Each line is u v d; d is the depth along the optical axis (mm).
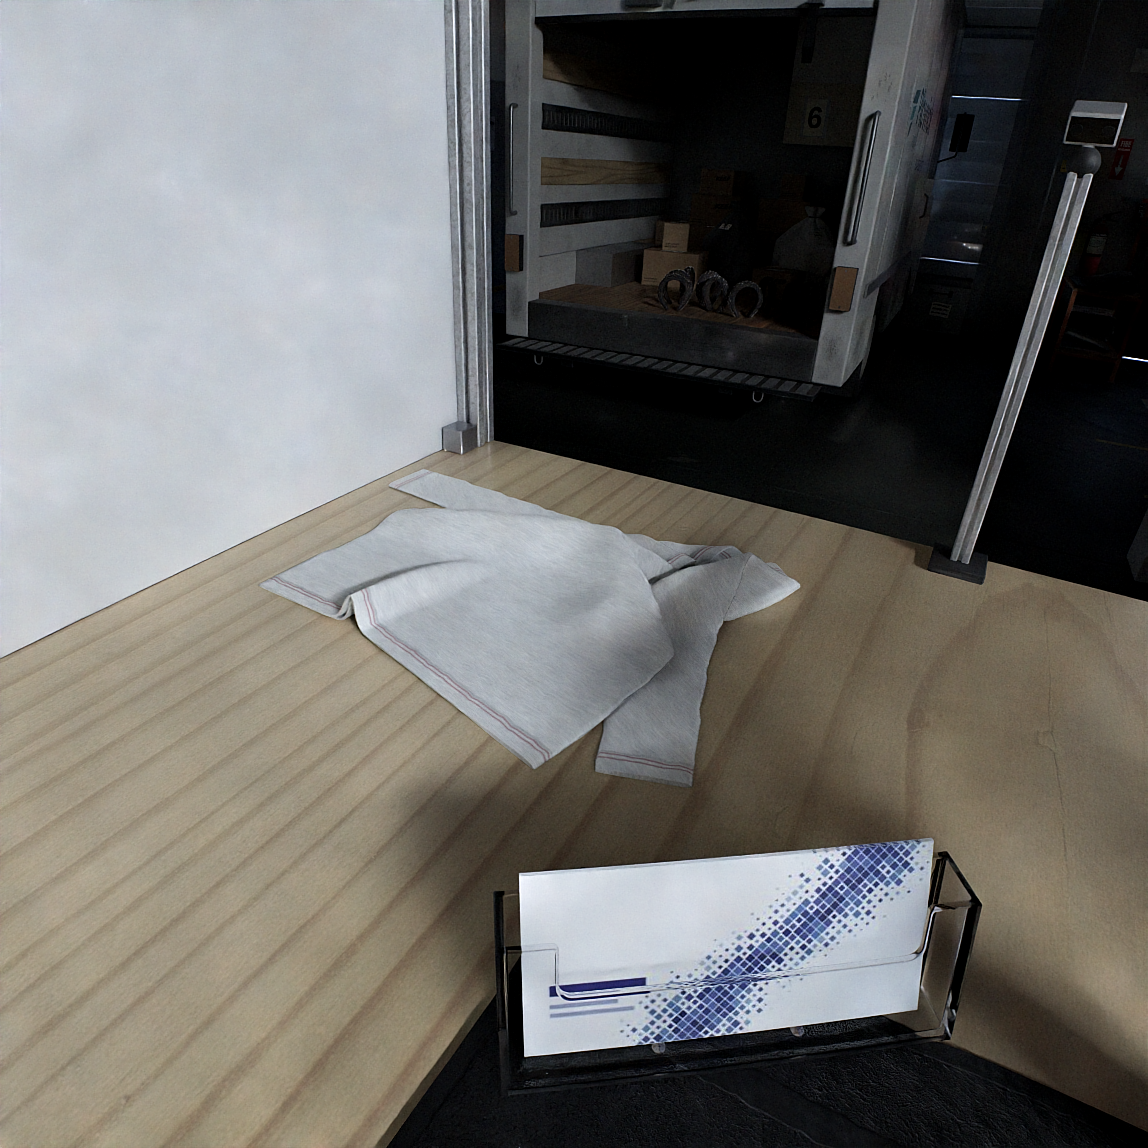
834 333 3385
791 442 3822
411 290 943
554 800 511
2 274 541
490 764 539
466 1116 333
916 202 4650
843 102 4282
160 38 587
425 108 871
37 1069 340
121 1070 343
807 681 639
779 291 4419
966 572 801
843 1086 349
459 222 963
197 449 737
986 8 5470
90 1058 347
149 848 459
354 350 887
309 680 614
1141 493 3427
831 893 361
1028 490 3387
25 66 511
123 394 654
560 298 4164
